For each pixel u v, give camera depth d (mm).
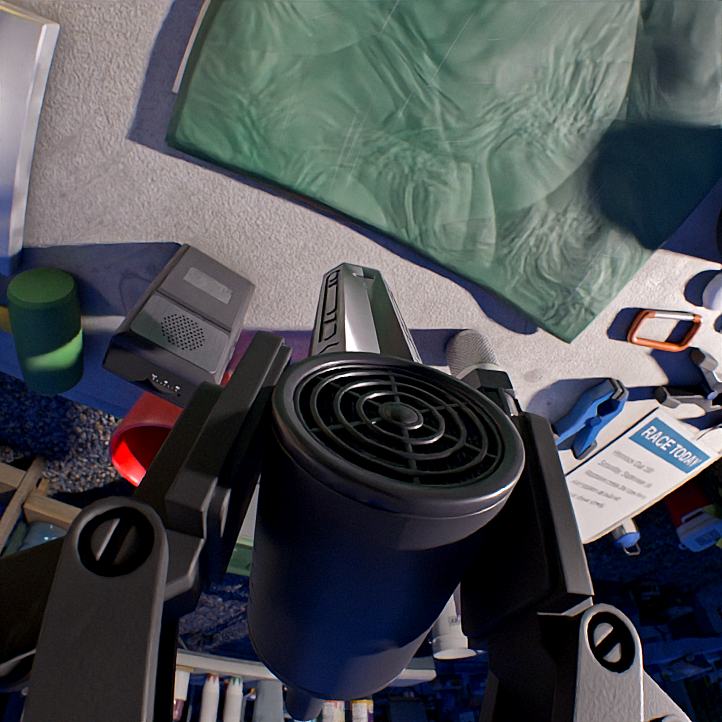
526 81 222
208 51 200
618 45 199
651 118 226
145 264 295
